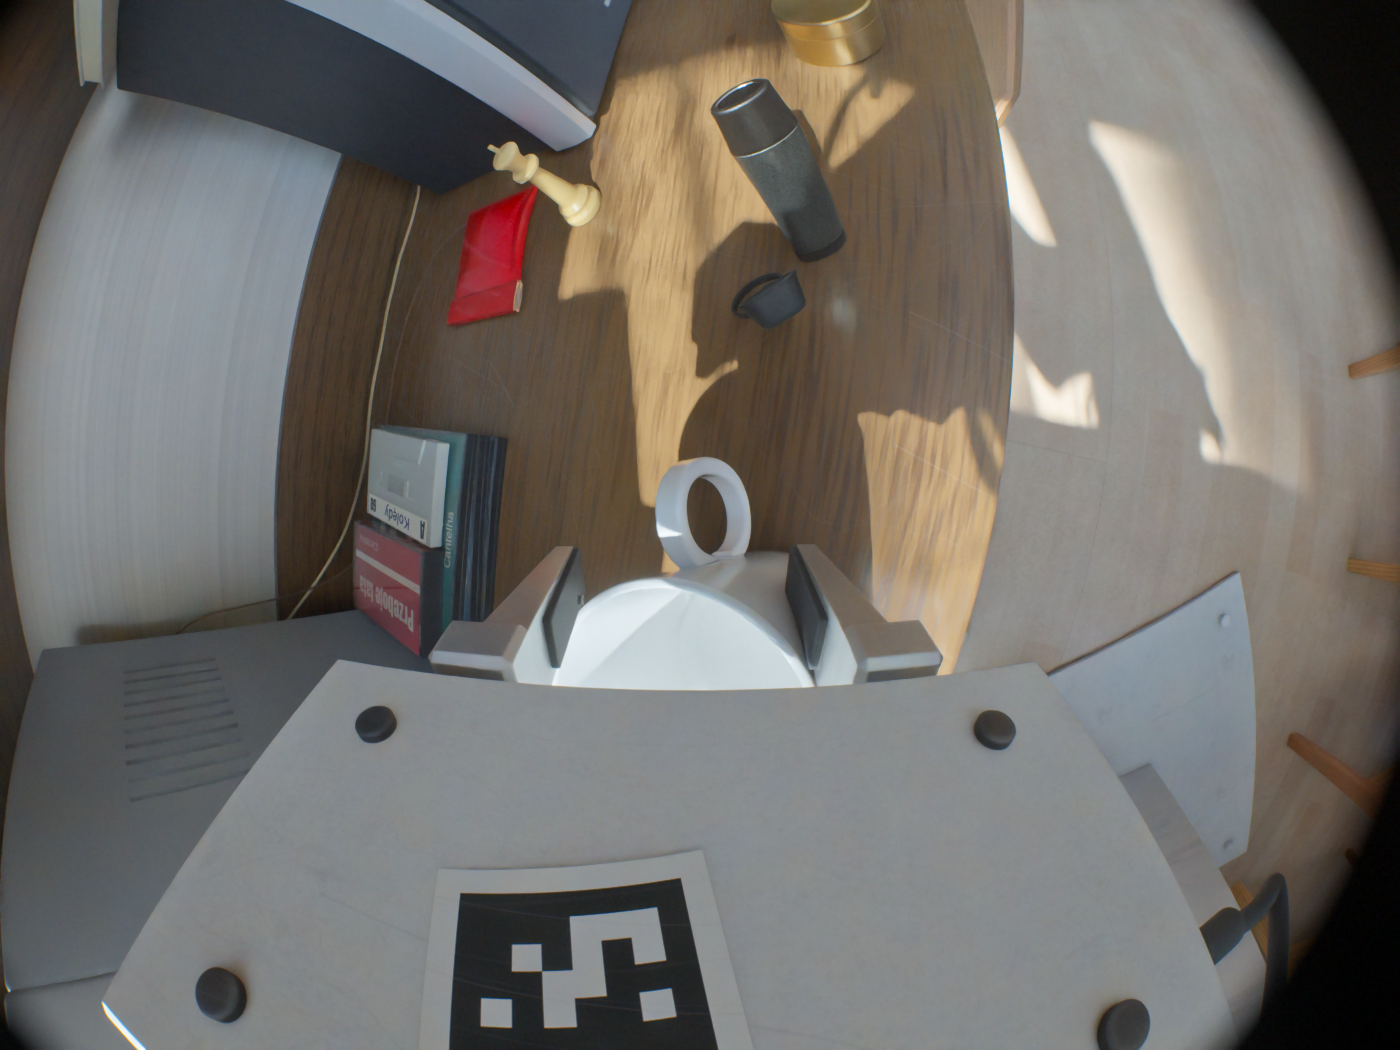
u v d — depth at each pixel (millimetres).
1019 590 486
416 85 179
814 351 175
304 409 357
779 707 56
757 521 192
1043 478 464
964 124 123
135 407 232
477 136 238
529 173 197
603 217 235
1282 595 208
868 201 155
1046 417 457
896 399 157
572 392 249
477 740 54
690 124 200
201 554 303
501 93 188
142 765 122
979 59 109
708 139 194
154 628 267
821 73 155
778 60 167
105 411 209
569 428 250
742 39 176
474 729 56
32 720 93
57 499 182
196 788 129
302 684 240
